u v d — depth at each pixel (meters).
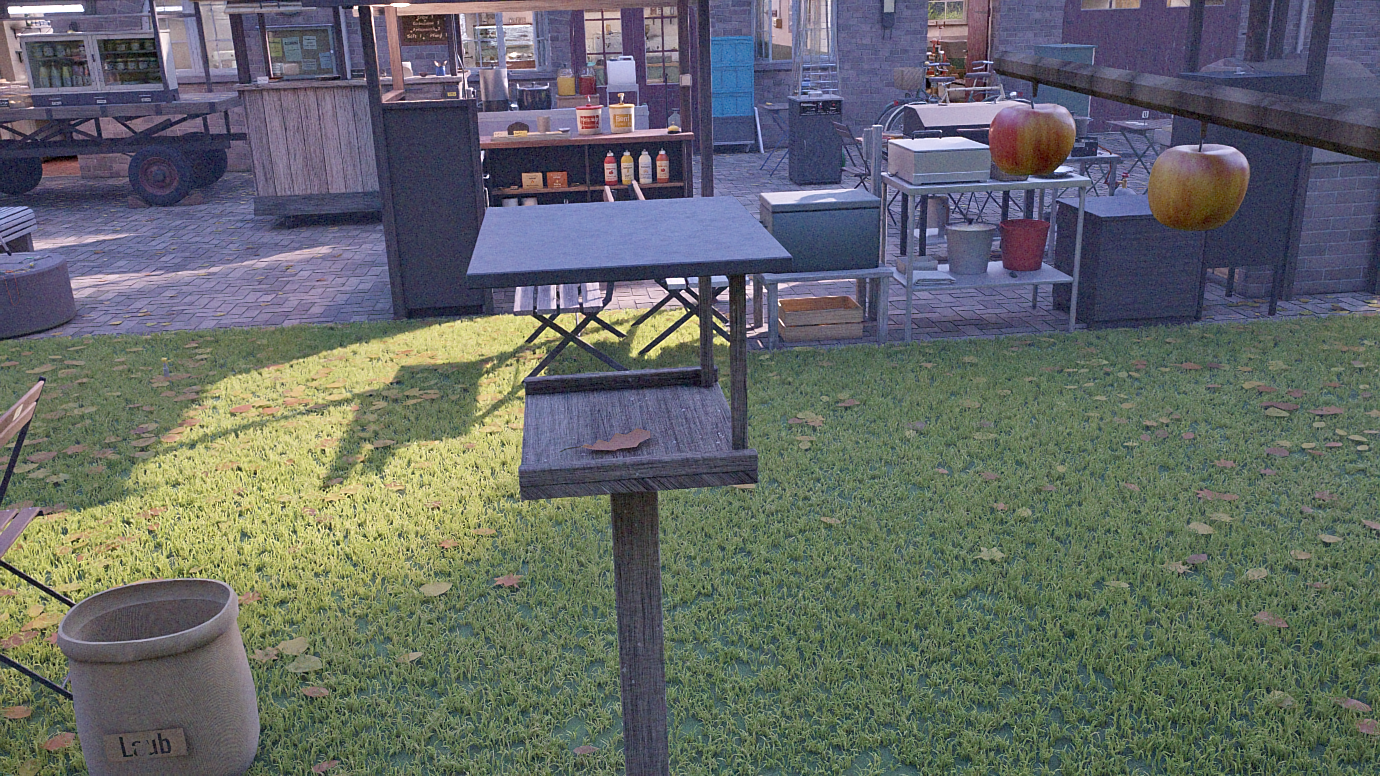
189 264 8.797
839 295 7.259
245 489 4.494
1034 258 6.411
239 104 11.996
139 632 2.880
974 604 3.495
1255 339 6.024
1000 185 5.988
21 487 4.599
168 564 3.900
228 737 2.743
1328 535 3.851
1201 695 3.024
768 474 4.524
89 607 2.792
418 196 6.764
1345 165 6.699
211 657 2.677
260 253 9.111
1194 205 0.865
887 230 9.242
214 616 2.880
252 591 3.749
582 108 7.871
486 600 3.645
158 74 11.510
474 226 6.858
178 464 4.838
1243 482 4.265
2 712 3.085
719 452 1.528
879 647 3.293
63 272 7.130
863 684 3.129
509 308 7.195
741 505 4.222
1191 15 7.576
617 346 6.279
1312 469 4.403
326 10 13.477
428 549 3.955
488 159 7.677
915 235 8.099
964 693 3.060
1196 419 4.952
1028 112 0.998
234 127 13.771
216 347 6.434
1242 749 2.821
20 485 4.616
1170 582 3.581
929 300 7.080
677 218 1.670
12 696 3.201
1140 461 4.505
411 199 6.765
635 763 1.851
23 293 6.837
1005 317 6.656
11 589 3.762
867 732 2.894
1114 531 3.963
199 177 12.690
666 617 3.511
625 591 1.750
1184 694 3.036
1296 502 4.112
